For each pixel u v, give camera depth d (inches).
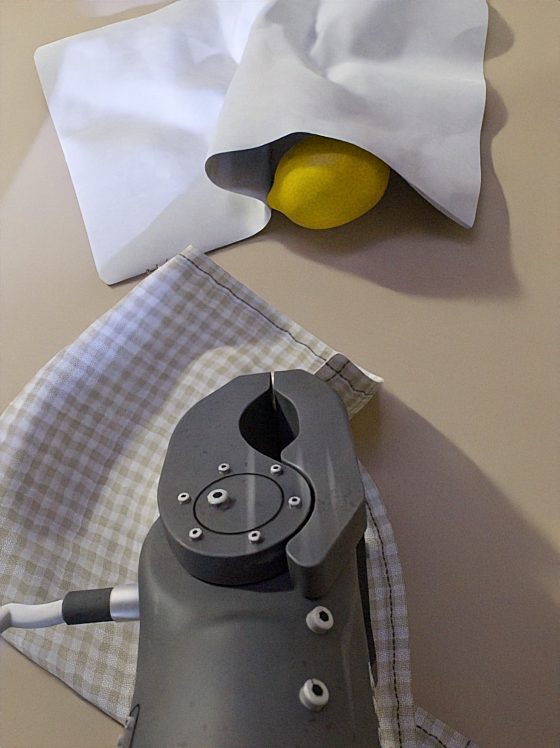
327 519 6.65
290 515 6.77
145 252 14.92
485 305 14.13
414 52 16.86
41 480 12.53
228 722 5.14
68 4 18.53
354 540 6.81
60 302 14.80
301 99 13.73
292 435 9.49
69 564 12.20
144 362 13.66
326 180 13.33
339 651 6.10
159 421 13.50
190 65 16.88
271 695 5.35
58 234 15.52
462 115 15.70
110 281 14.82
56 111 16.87
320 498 6.96
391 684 11.32
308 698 5.32
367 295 14.39
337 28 16.75
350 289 14.48
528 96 16.26
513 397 13.30
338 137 13.00
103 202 15.62
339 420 8.31
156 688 5.78
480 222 14.94
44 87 17.20
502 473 12.72
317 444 7.88
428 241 14.83
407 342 13.90
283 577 6.60
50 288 14.96
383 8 16.60
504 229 14.83
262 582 6.57
